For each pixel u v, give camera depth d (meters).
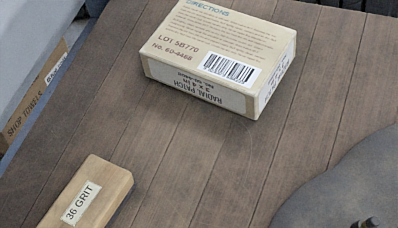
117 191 0.604
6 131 1.560
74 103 0.733
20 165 0.692
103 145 0.681
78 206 0.603
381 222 0.528
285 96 0.661
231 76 0.643
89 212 0.595
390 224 0.524
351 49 0.679
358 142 0.600
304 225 0.544
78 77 0.759
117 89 0.730
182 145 0.654
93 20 0.888
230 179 0.612
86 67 0.767
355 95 0.638
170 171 0.637
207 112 0.675
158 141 0.666
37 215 0.642
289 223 0.549
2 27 0.212
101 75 0.752
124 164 0.657
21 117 1.597
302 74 0.675
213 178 0.618
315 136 0.618
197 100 0.689
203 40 0.687
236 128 0.651
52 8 0.237
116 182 0.611
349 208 0.537
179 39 0.697
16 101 0.749
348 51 0.679
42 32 0.234
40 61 0.780
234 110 0.661
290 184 0.590
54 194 0.654
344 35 0.695
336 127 0.618
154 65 0.701
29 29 0.226
